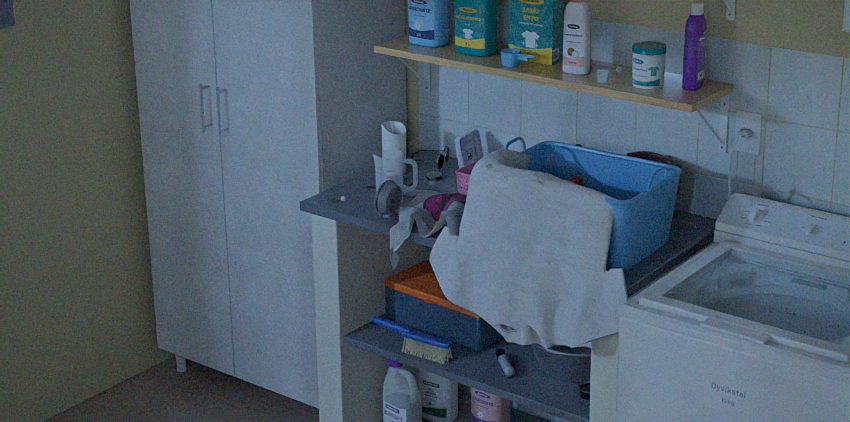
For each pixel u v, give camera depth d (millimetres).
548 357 4149
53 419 4946
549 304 3869
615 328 3774
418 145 4803
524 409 4835
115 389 5139
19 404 4840
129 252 5098
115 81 4896
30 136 4660
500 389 4139
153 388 5142
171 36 4718
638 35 4182
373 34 4562
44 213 4765
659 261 3900
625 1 4179
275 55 4456
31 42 4593
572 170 4170
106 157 4929
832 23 3823
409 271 4600
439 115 4712
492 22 4312
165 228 5003
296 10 4351
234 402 5039
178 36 4698
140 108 4910
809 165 3970
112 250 5033
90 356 5049
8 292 4712
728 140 4099
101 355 5089
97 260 4987
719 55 4044
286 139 4527
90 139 4859
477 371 4242
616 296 3732
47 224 4784
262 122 4571
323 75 4408
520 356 4329
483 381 4184
